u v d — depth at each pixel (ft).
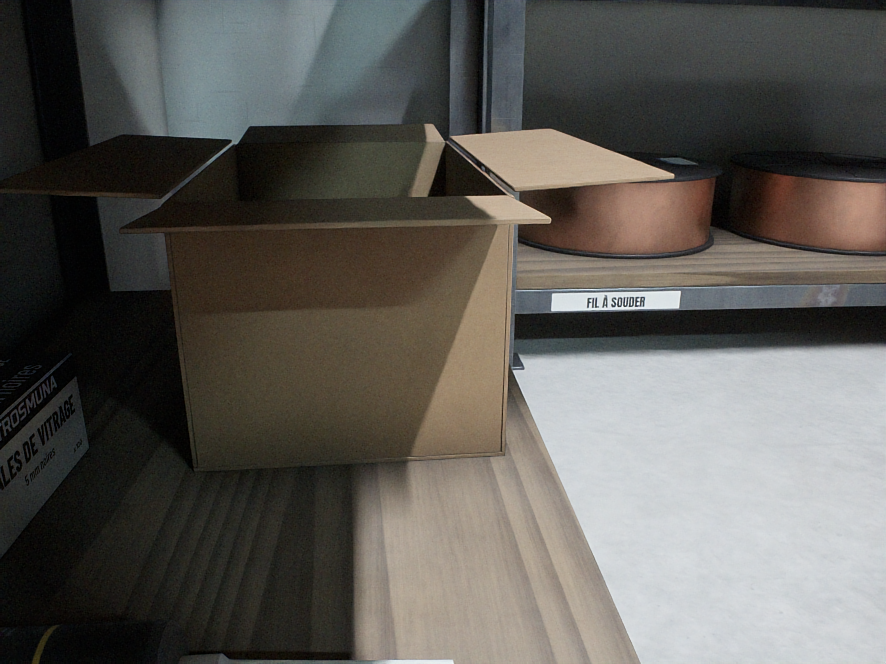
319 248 1.451
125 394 1.942
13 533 1.339
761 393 2.905
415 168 2.384
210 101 4.051
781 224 3.469
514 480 1.560
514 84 2.725
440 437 1.621
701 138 4.332
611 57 4.138
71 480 1.547
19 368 1.507
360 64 4.049
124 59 3.363
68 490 1.511
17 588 1.227
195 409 1.535
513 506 1.470
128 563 1.295
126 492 1.507
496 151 1.961
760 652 1.634
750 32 4.147
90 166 1.644
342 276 1.475
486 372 1.581
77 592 1.221
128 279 3.380
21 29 2.350
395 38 4.017
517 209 1.245
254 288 1.463
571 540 1.366
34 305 2.427
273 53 3.993
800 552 1.968
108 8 3.155
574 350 3.324
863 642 1.655
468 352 1.561
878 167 3.524
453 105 2.664
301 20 3.948
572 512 1.450
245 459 1.586
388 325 1.521
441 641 1.128
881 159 3.851
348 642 1.125
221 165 2.021
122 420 1.804
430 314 1.523
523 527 1.404
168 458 1.636
